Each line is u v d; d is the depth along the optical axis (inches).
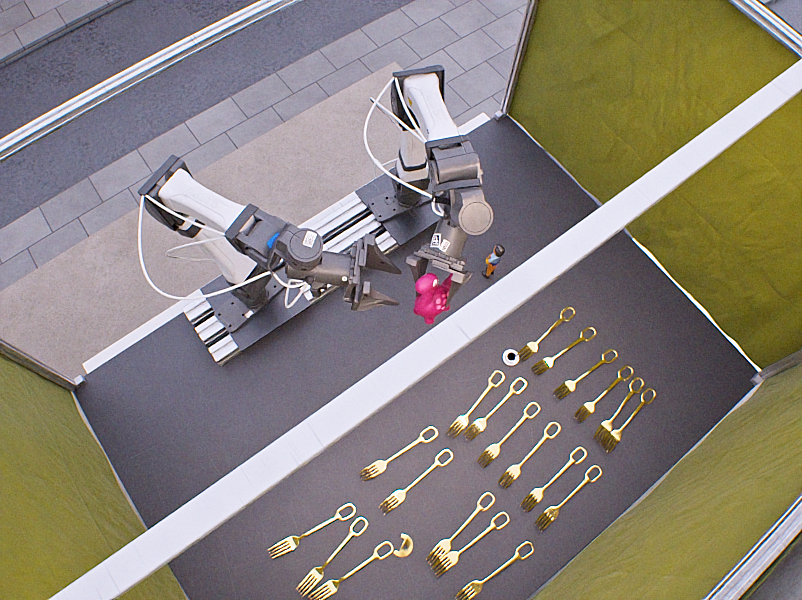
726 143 30.78
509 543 49.83
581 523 50.54
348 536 49.65
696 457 49.39
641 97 49.96
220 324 55.45
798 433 35.35
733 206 48.18
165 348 56.06
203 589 47.83
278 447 24.18
